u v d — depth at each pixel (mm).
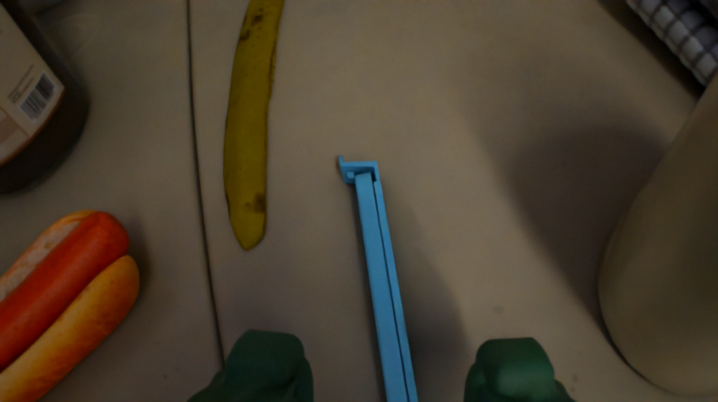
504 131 191
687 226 92
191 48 239
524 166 182
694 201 89
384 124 198
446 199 178
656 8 193
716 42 172
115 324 145
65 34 265
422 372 146
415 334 153
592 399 135
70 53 253
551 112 195
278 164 193
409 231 172
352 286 163
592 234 165
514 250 165
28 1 273
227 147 195
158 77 229
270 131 202
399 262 167
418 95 205
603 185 174
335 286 164
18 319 130
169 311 164
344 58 221
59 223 145
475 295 158
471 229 170
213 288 168
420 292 160
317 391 146
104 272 134
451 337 151
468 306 156
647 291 114
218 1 258
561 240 165
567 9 229
